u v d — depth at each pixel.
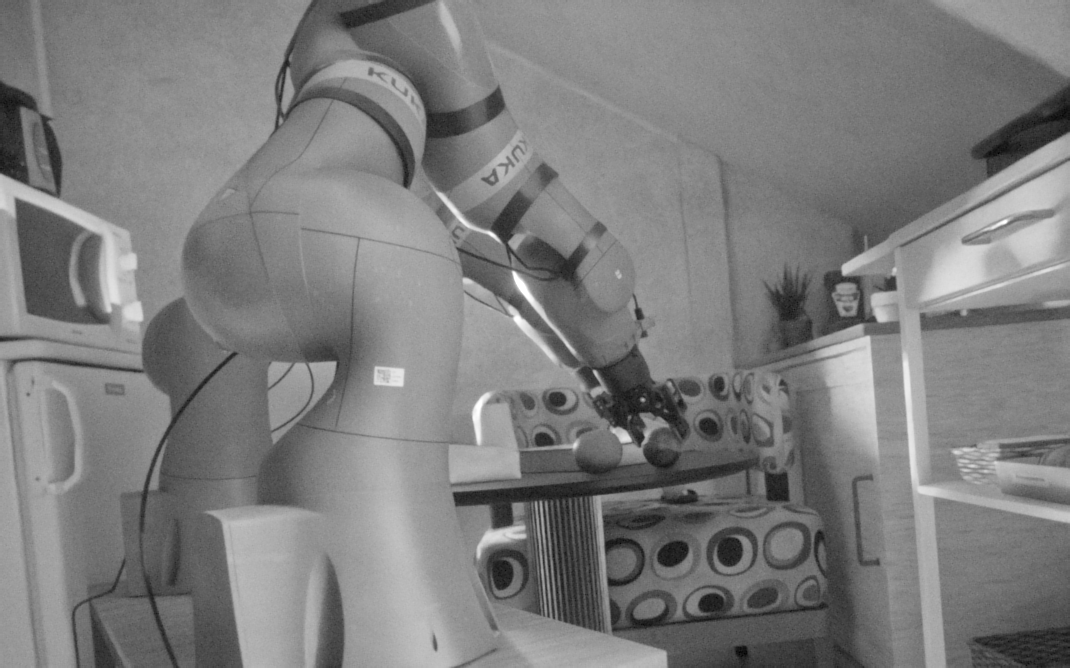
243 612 0.720
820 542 1.830
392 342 0.770
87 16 2.715
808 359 2.036
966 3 1.603
